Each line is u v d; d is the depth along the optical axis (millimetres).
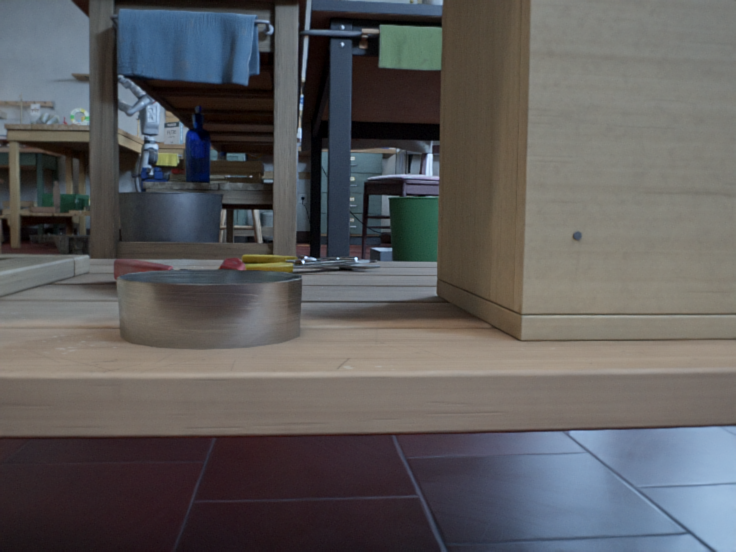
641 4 264
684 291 275
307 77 2511
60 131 4924
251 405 210
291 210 1711
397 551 529
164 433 208
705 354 247
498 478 683
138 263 443
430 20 1758
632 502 626
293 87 1688
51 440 771
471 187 344
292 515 591
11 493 620
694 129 270
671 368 225
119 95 6613
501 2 295
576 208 267
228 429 210
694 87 269
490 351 248
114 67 1655
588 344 265
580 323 271
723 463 729
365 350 247
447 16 399
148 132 5249
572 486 664
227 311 244
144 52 1558
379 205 6455
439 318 329
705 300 276
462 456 746
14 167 4927
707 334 277
